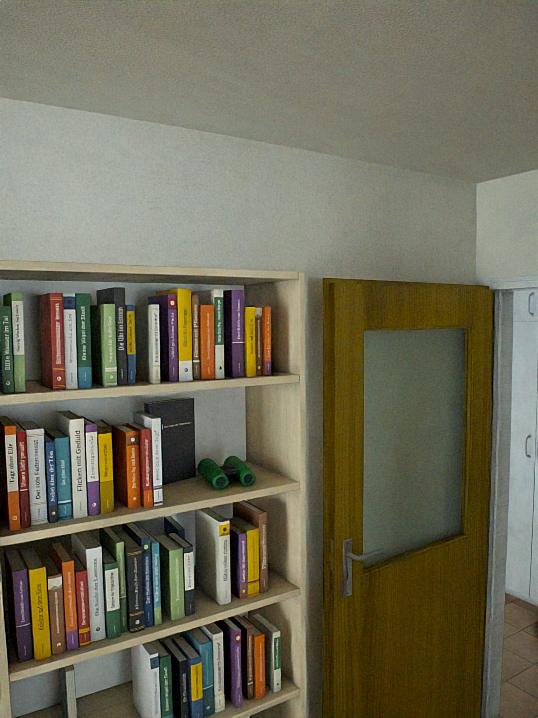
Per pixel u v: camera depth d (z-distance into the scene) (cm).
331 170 198.8
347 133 175.2
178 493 148.0
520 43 115.4
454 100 147.7
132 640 133.7
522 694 269.5
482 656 245.8
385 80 135.3
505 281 230.1
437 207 228.1
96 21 106.2
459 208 235.2
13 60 121.2
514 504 360.9
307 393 197.9
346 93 143.5
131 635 135.3
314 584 203.9
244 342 151.6
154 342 136.6
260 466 175.1
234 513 167.6
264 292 169.3
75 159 152.5
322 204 197.4
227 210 177.9
